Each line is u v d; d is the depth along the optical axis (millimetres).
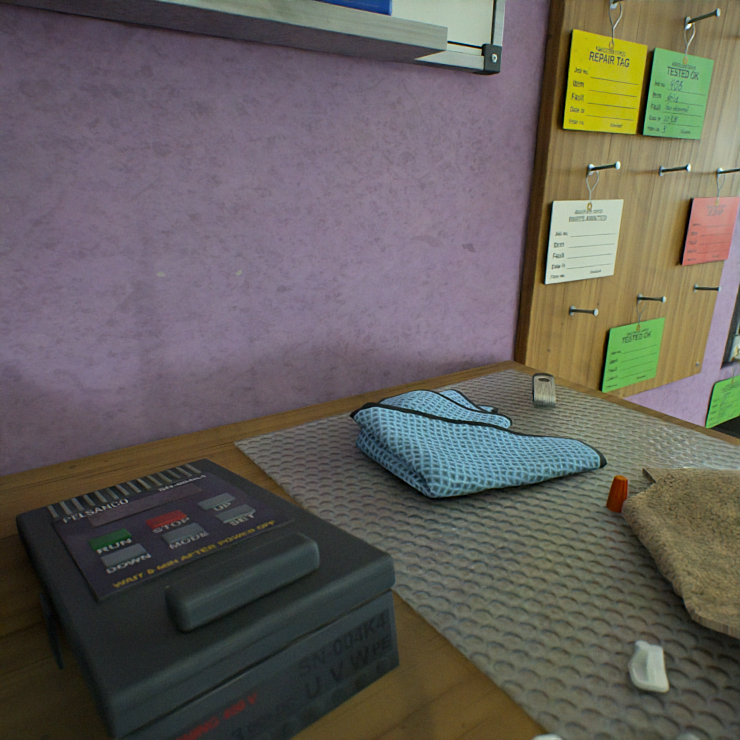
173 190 429
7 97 359
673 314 847
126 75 392
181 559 255
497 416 465
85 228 403
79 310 415
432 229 576
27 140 371
